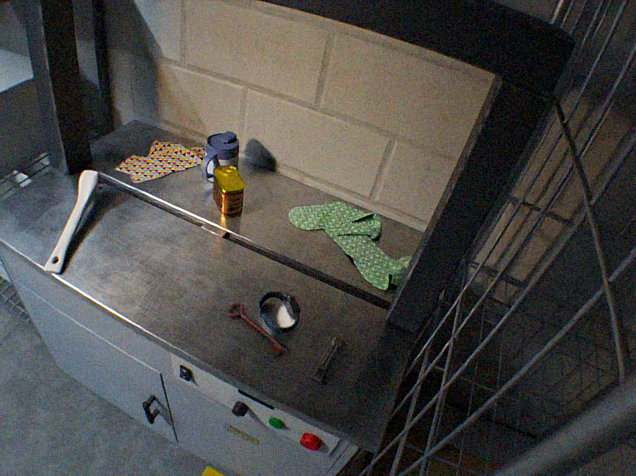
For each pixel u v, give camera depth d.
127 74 1.153
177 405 0.947
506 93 0.479
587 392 1.166
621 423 0.148
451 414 1.362
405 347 0.783
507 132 0.508
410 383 1.494
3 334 1.418
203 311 0.763
